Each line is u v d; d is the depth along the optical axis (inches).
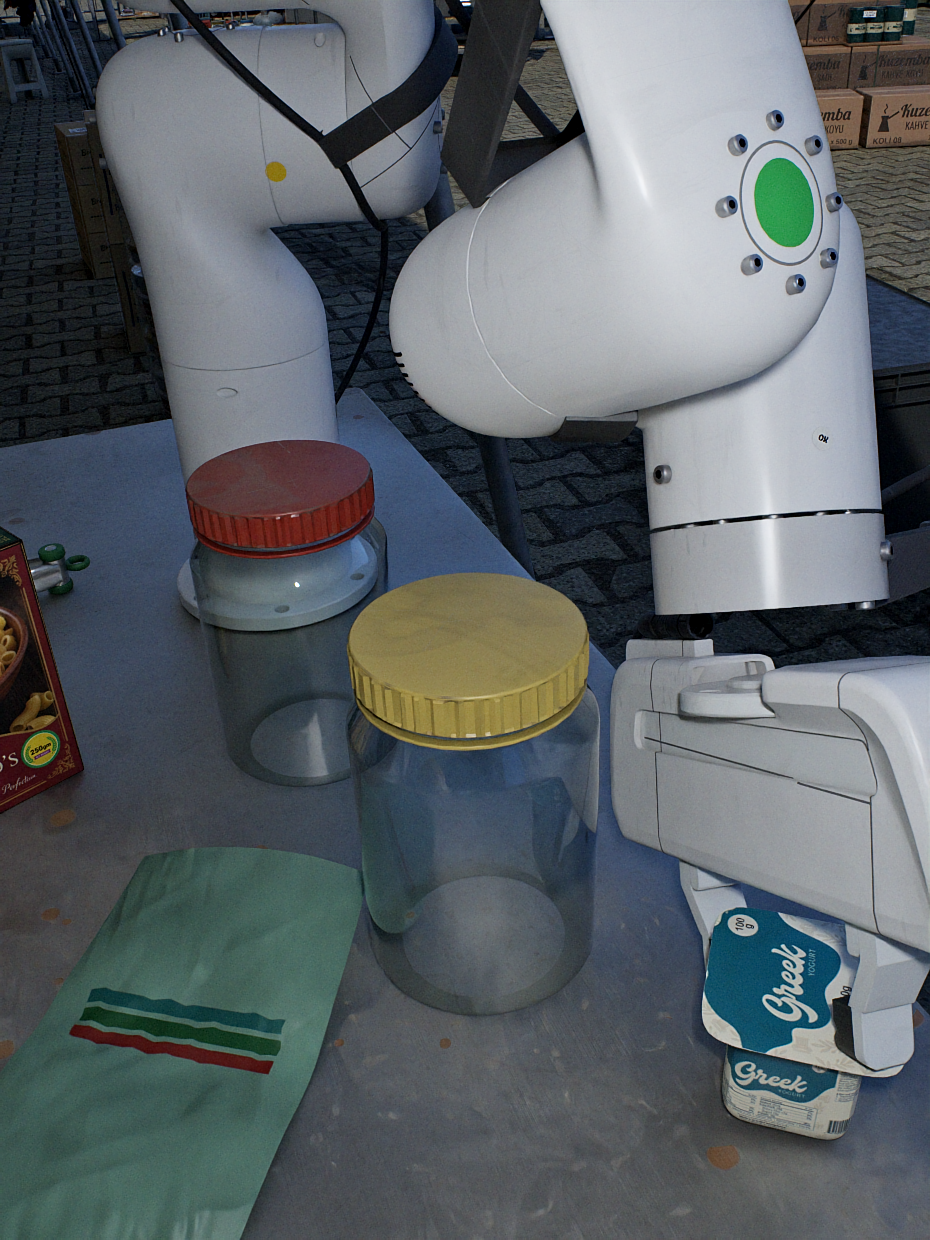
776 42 10.88
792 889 14.04
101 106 22.51
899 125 241.78
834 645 82.82
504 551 30.06
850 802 12.85
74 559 29.43
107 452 37.07
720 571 14.09
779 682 13.26
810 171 11.04
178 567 30.13
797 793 13.79
